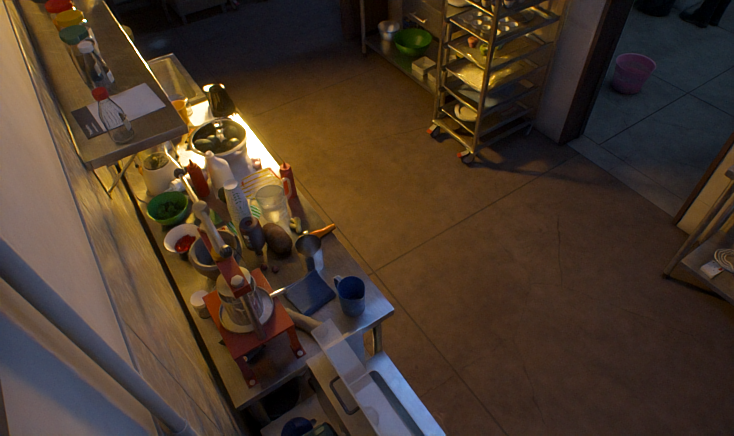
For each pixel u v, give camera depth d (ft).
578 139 11.736
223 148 7.542
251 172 7.421
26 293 1.176
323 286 5.991
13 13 4.612
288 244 6.240
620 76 12.631
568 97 10.750
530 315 8.637
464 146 11.659
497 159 11.332
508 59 9.782
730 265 8.436
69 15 4.716
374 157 11.470
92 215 2.977
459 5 10.373
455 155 11.455
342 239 9.864
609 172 10.968
